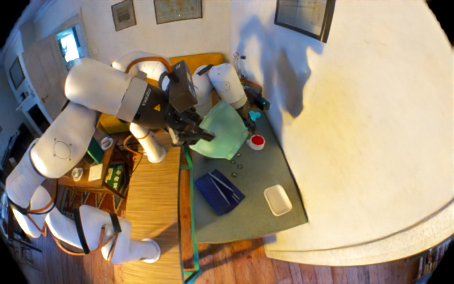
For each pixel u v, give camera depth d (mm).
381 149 199
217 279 851
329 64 317
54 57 988
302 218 487
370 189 225
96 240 268
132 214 635
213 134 315
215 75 358
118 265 802
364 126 244
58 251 605
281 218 494
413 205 100
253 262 949
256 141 691
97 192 1137
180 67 224
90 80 134
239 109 457
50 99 1148
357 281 611
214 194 533
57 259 518
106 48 1436
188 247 1025
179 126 252
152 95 206
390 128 172
